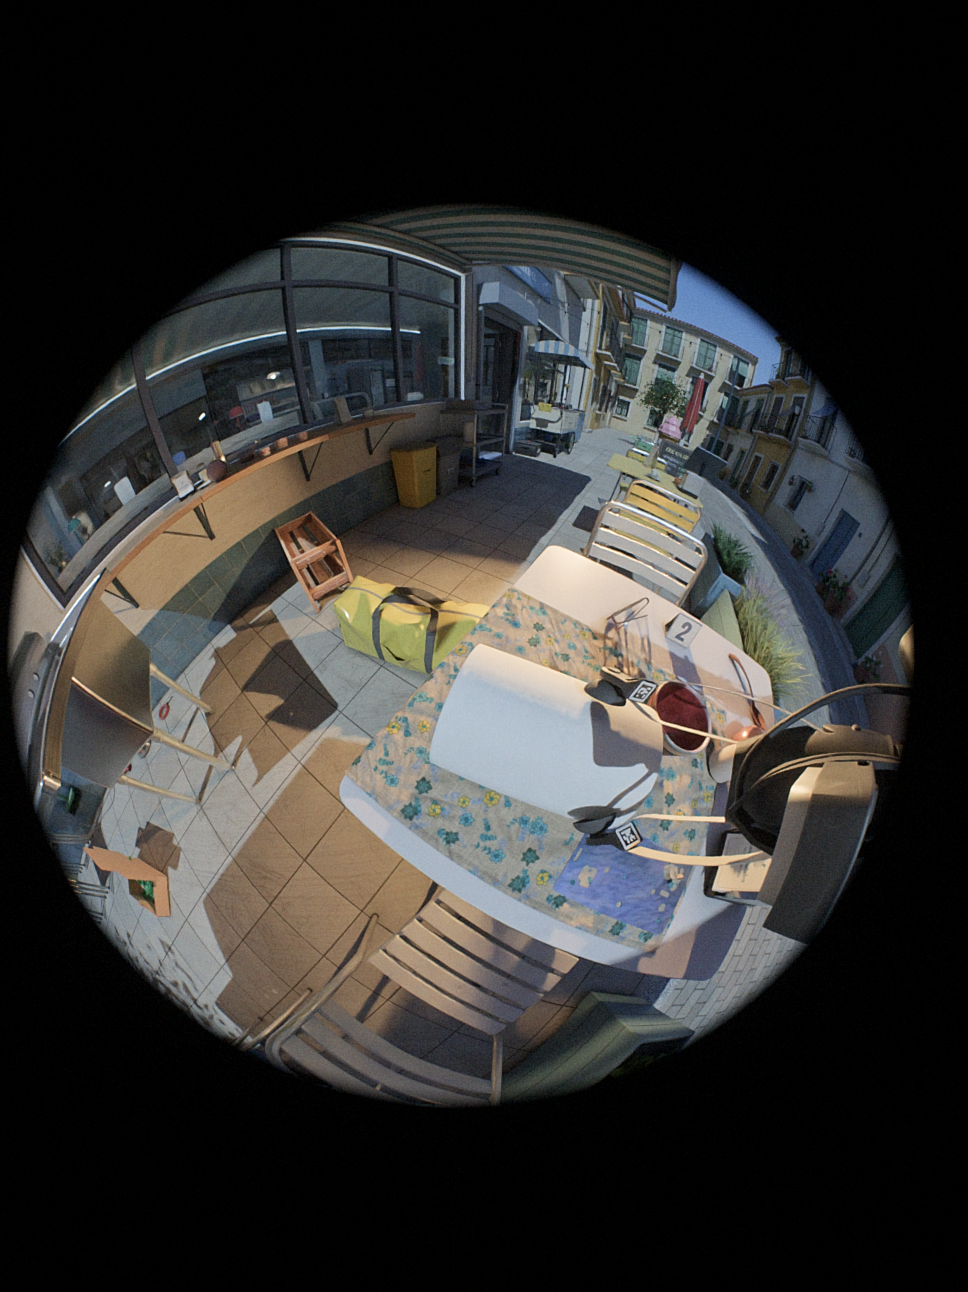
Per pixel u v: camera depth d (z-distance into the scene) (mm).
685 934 146
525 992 267
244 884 623
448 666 397
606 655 409
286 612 1498
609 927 182
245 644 1350
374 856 785
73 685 196
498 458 3460
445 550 1834
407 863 778
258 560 1472
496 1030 196
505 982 290
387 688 1199
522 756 201
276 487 1308
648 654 415
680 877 197
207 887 557
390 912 659
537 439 3793
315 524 1541
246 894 598
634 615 435
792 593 2011
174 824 686
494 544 1887
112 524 529
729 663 403
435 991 279
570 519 2214
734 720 329
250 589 1516
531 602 481
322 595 1577
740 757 84
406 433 1946
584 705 211
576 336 2977
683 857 103
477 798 292
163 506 726
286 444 1020
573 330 2738
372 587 1113
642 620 464
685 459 2324
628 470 1242
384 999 414
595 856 241
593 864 235
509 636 434
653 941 154
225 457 839
